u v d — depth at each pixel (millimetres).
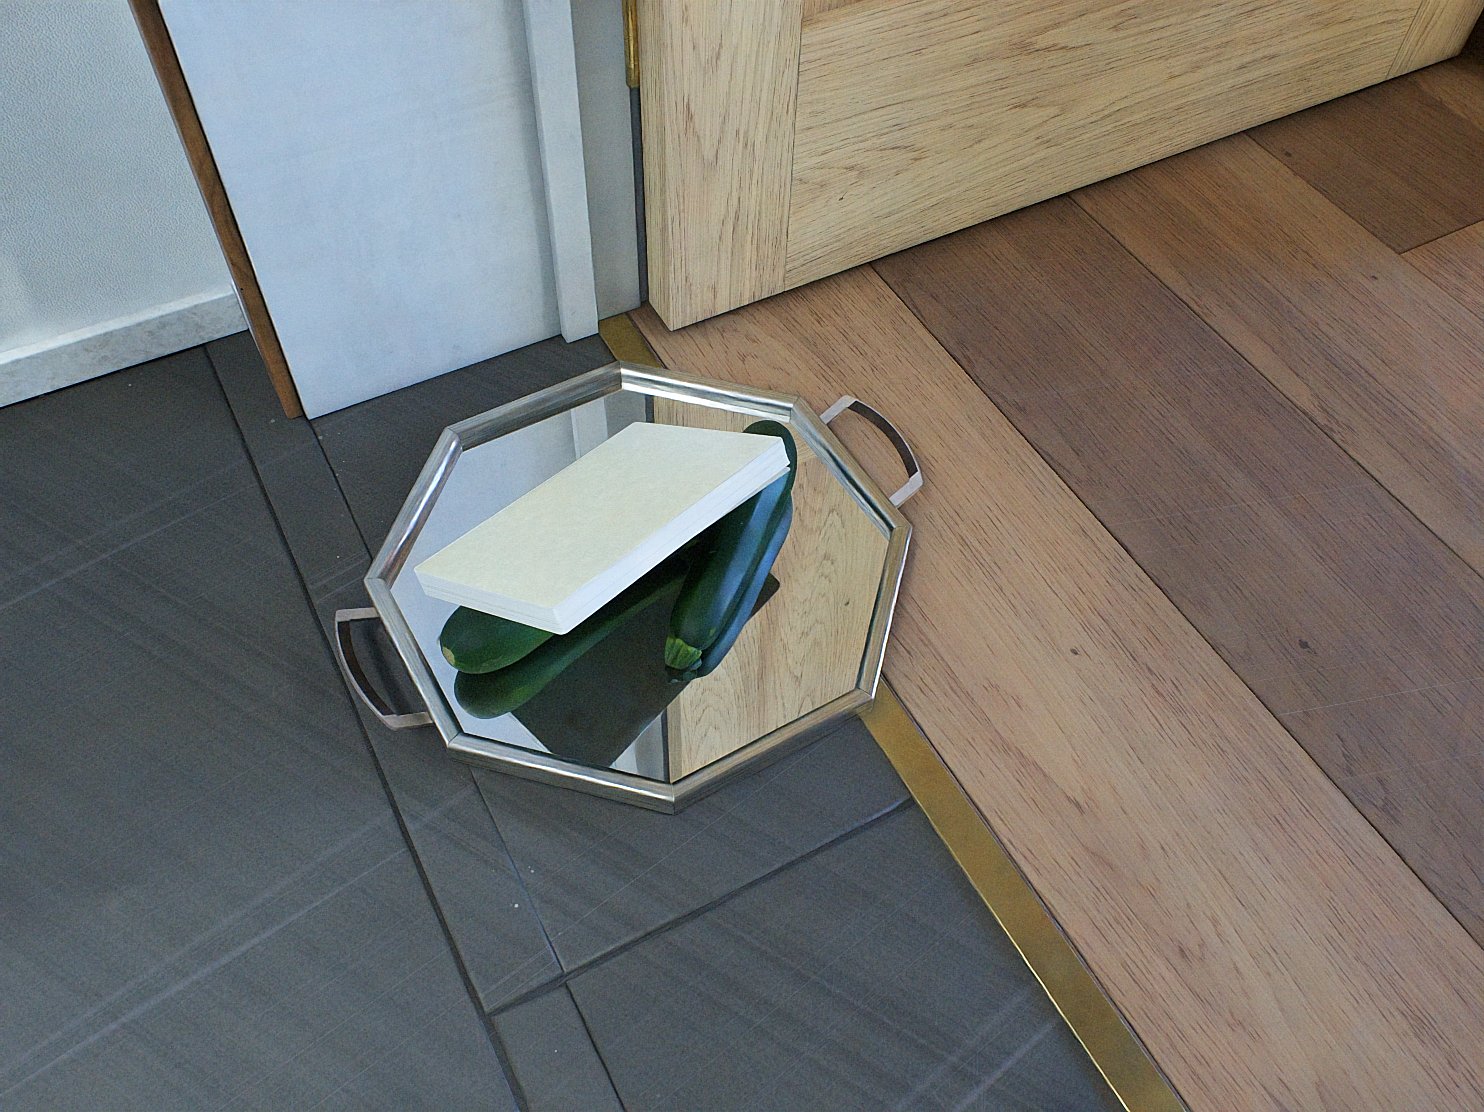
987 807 791
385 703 824
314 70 773
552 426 961
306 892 749
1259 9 1092
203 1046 695
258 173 803
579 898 750
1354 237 1131
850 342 1037
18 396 969
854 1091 690
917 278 1085
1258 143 1213
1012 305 1067
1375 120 1239
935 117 996
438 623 853
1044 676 850
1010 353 1033
